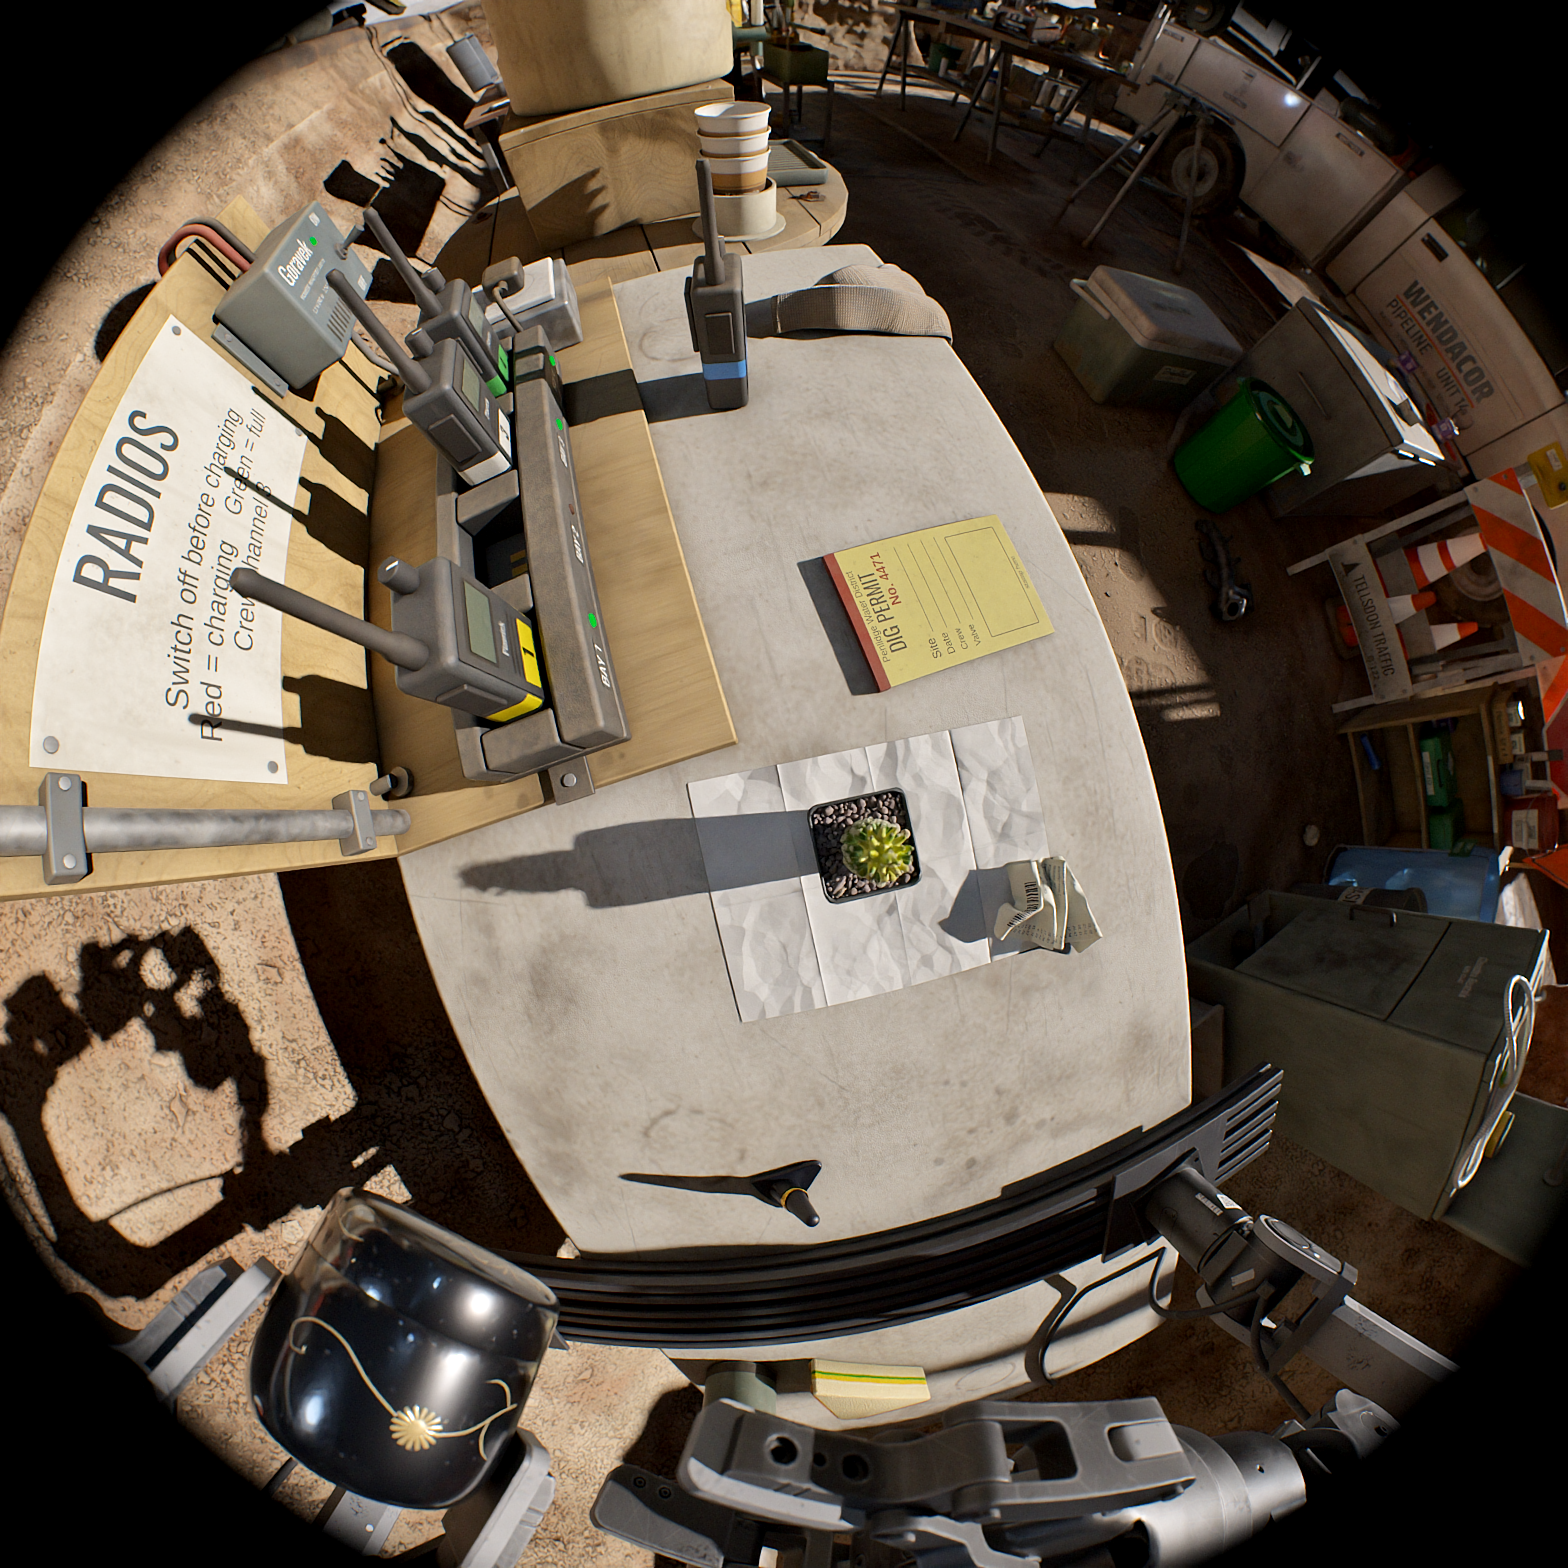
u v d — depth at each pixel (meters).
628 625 0.288
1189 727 1.089
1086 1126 0.291
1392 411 0.501
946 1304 0.249
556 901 0.293
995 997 0.297
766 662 0.307
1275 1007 0.650
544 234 0.350
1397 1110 0.304
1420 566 0.854
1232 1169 0.260
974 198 1.266
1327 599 1.133
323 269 0.128
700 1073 0.288
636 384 0.303
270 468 0.170
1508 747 0.445
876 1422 0.252
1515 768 0.453
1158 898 0.305
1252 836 1.075
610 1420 0.394
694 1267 0.264
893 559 0.308
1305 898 0.856
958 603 0.307
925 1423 0.252
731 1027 0.291
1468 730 0.662
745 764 0.303
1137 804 0.309
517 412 0.244
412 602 0.153
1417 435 0.508
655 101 0.207
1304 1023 0.566
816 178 0.390
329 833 0.200
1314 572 1.162
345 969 0.516
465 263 0.381
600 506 0.293
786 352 0.327
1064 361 1.171
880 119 1.345
